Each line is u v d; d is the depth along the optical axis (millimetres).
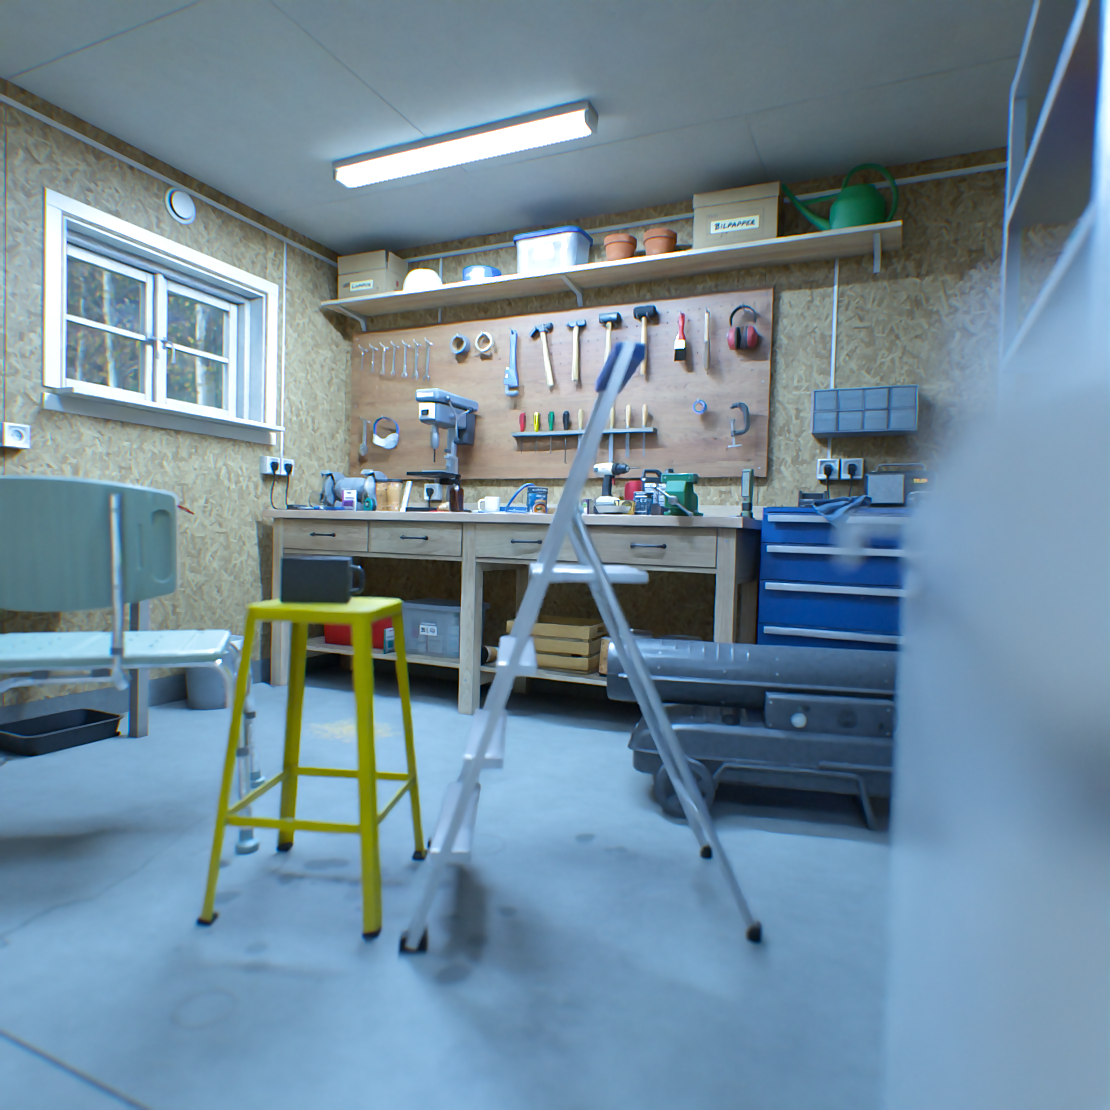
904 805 431
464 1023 1207
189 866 1731
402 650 1757
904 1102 272
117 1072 1078
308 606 1533
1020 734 129
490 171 3177
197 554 3405
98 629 2993
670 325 3408
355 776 1801
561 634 3194
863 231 2850
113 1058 1106
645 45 2333
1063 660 79
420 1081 1077
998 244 2875
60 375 2819
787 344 3216
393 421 4087
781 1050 1164
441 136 2901
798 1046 1175
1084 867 84
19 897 1568
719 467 3323
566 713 3313
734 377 3288
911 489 2826
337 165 3125
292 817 1840
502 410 3792
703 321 3343
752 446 3259
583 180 3234
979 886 102
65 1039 1143
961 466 96
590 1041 1173
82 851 1794
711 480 3367
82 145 2860
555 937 1472
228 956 1375
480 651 3272
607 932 1496
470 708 3224
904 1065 286
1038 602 80
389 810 1591
